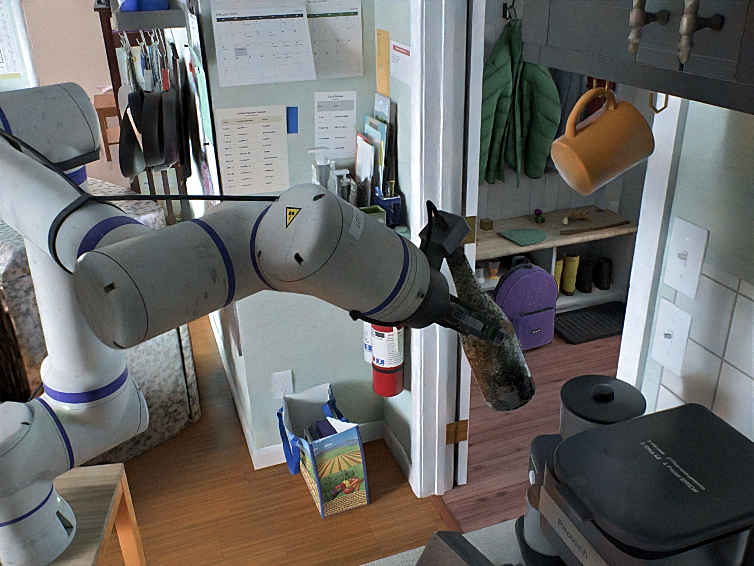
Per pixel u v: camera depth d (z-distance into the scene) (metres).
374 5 2.147
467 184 2.066
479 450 2.753
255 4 2.024
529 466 1.084
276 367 2.548
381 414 2.804
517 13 3.339
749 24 0.514
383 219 2.105
